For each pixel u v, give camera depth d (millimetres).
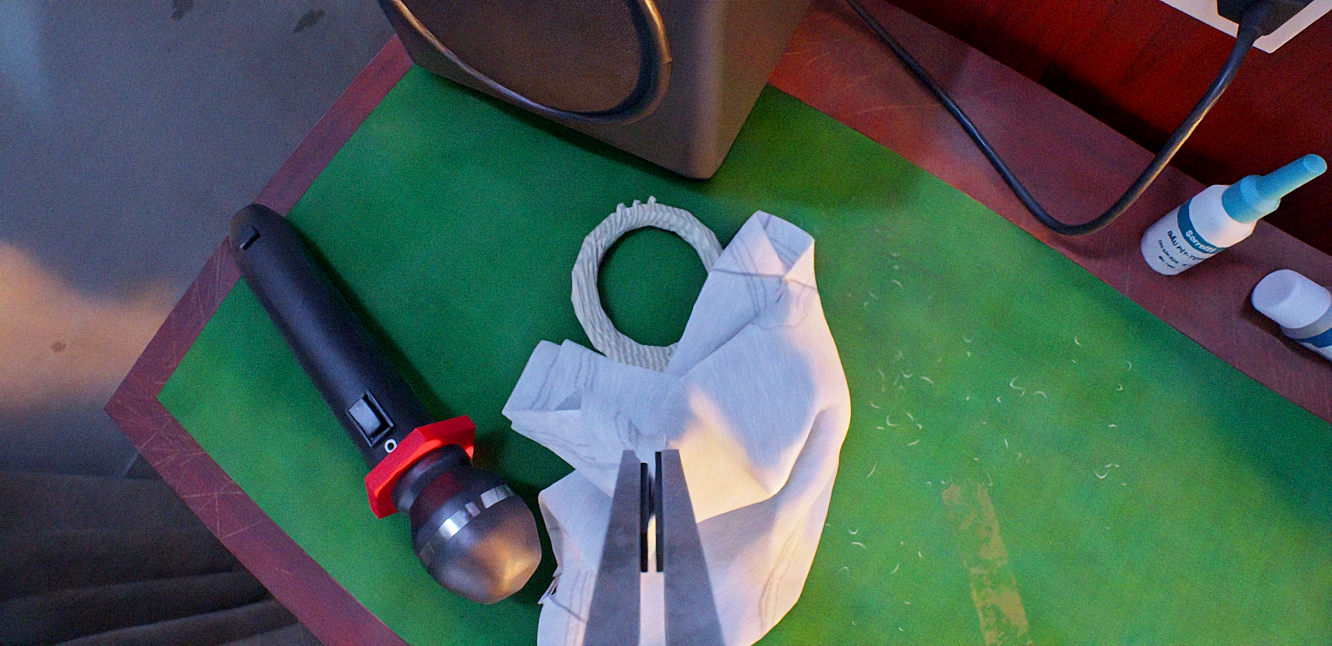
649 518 170
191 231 926
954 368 303
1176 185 325
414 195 347
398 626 282
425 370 318
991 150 330
